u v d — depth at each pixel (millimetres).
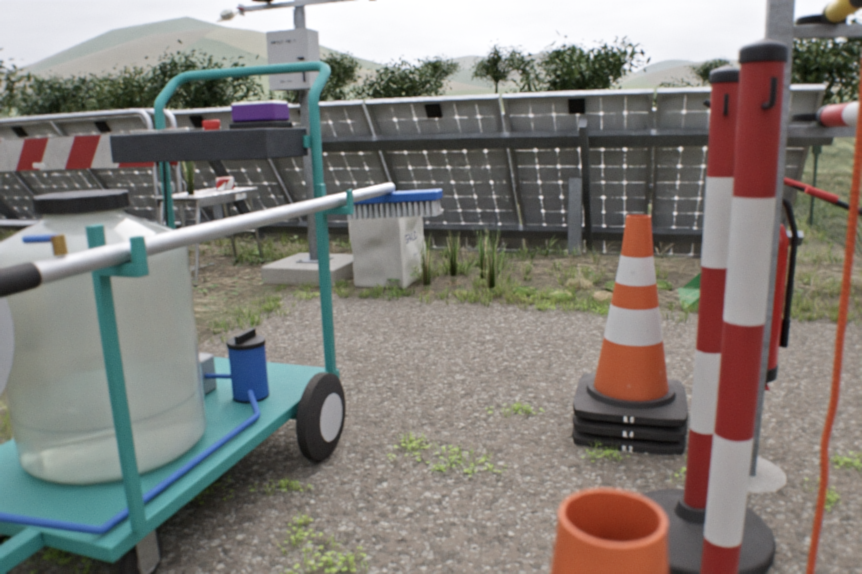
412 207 1969
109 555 1028
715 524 876
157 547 1198
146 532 1104
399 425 1846
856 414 1807
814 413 1826
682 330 2632
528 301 3158
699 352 1187
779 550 1233
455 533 1335
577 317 2861
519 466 1599
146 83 48352
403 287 3464
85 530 1029
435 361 2359
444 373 2239
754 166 763
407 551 1280
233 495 1497
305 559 1235
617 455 1636
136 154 1592
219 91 46198
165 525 1380
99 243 965
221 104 47165
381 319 2914
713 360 1174
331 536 1306
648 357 1662
